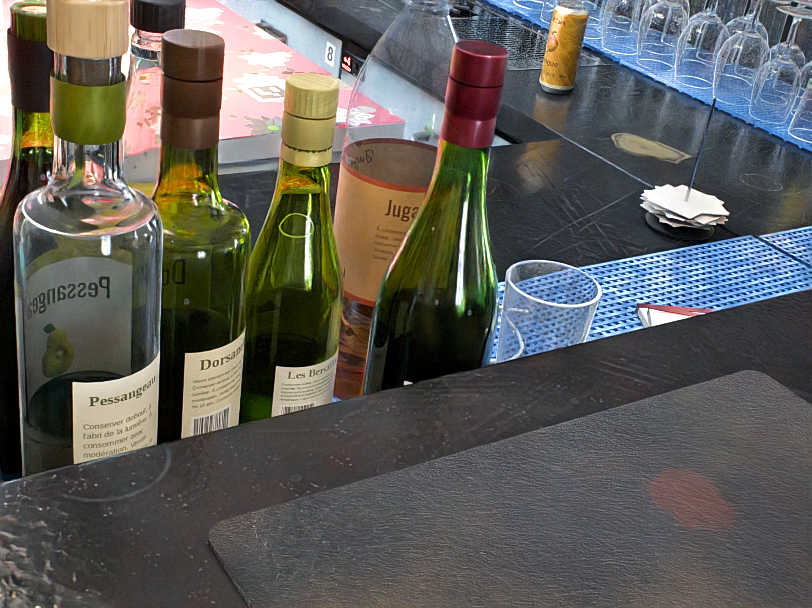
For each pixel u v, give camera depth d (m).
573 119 1.539
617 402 0.590
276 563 0.441
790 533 0.505
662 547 0.483
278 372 0.701
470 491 0.500
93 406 0.540
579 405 0.583
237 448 0.509
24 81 0.582
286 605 0.421
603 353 0.636
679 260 1.138
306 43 2.089
